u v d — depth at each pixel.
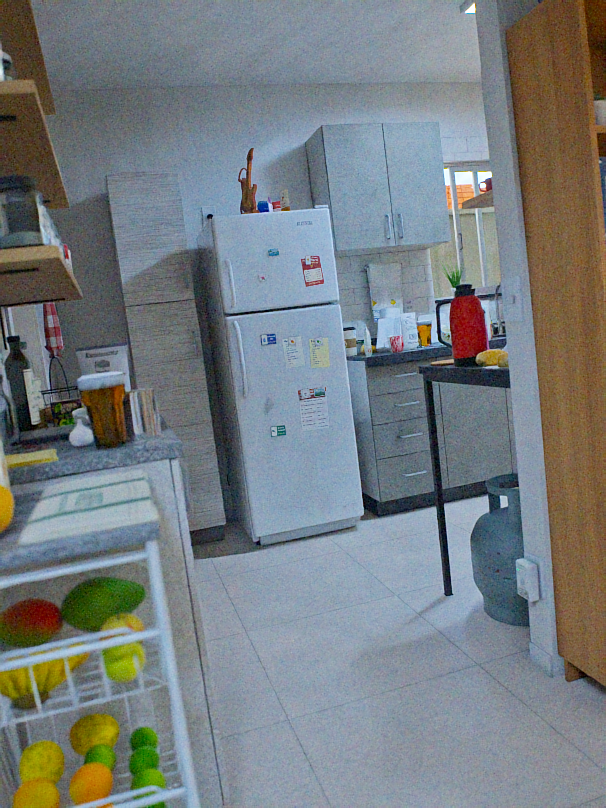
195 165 3.703
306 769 1.598
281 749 1.689
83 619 1.068
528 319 1.742
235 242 3.130
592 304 1.514
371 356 3.476
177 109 3.651
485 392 3.678
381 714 1.790
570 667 1.816
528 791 1.423
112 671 0.893
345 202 3.626
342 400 3.342
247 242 3.146
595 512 1.610
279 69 3.584
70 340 3.585
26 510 1.023
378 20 3.123
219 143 3.731
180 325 3.341
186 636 1.305
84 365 1.856
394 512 3.648
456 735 1.656
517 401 1.840
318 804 1.470
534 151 1.626
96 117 3.535
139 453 1.249
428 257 4.142
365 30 3.218
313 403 3.299
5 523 0.885
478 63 3.831
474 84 4.150
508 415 3.731
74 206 3.539
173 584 1.290
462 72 3.952
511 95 1.680
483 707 1.760
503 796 1.419
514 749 1.571
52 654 0.826
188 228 3.718
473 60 3.775
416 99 4.047
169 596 1.289
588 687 1.783
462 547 2.993
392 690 1.902
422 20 3.176
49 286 1.629
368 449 3.614
